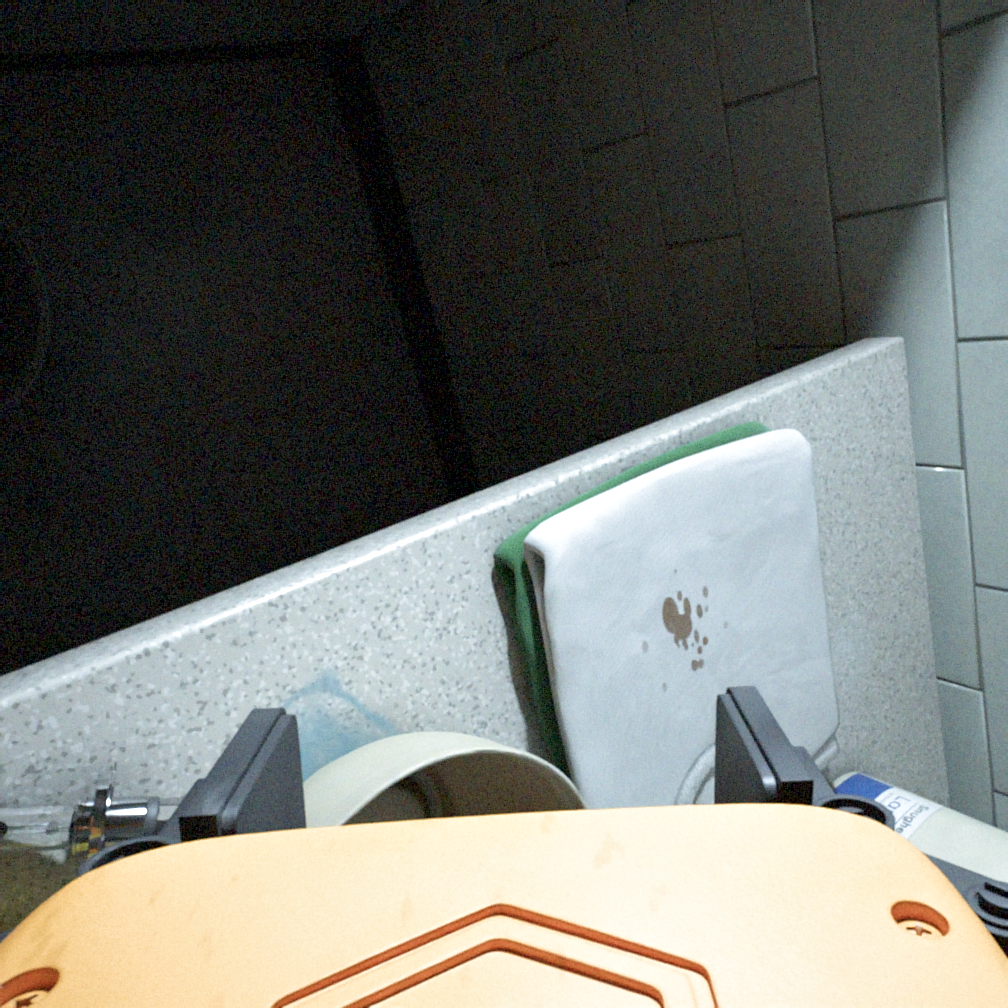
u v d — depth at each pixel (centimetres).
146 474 123.6
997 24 62.3
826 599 71.4
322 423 136.6
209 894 9.7
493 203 112.4
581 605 51.6
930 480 78.6
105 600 123.0
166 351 122.9
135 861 10.3
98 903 9.7
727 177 83.5
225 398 128.0
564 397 115.9
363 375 139.3
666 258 93.3
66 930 9.3
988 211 66.8
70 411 117.6
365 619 48.4
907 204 71.5
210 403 127.0
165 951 8.9
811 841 10.5
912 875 10.1
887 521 74.7
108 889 9.9
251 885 9.8
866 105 71.0
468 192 115.6
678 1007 8.0
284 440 133.6
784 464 59.9
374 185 132.4
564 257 105.7
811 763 16.5
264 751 15.6
